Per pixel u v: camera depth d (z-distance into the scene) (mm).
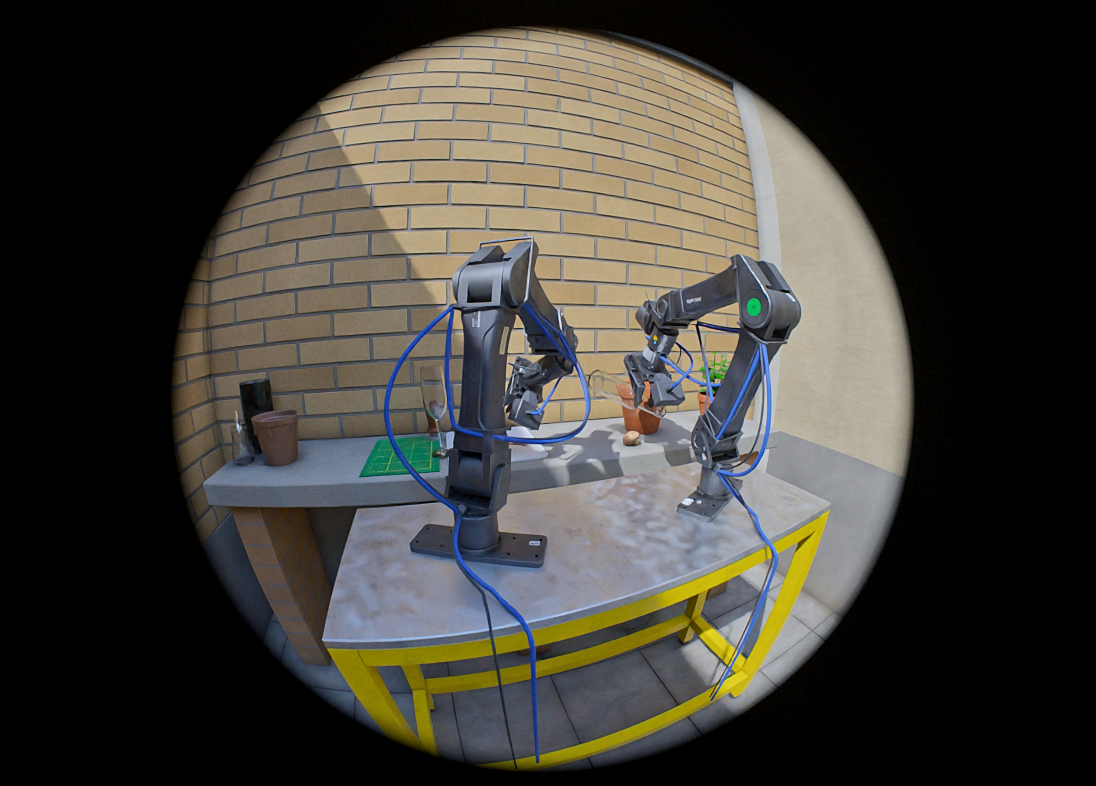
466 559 465
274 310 840
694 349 1250
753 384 522
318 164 780
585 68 924
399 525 547
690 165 1107
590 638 1022
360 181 837
